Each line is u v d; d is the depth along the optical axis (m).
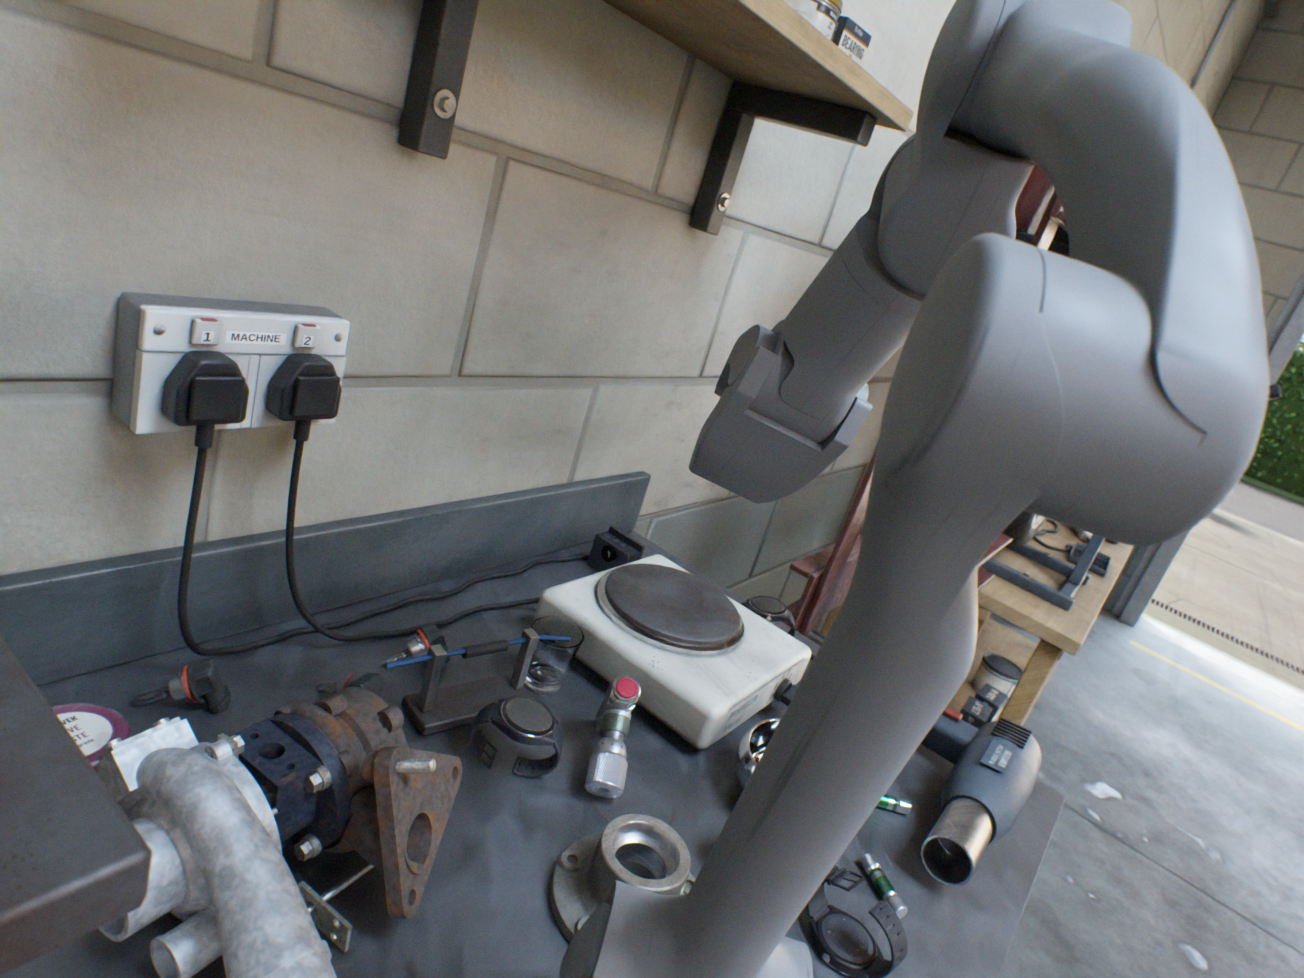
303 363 0.584
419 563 0.834
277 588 0.705
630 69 0.792
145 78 0.486
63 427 0.535
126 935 0.402
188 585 0.635
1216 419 0.178
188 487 0.622
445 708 0.670
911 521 0.217
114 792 0.439
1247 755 3.250
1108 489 0.189
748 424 0.508
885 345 0.449
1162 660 3.962
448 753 0.640
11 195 0.461
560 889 0.542
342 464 0.728
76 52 0.456
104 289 0.518
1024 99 0.259
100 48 0.463
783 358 0.485
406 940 0.487
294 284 0.617
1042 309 0.180
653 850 0.566
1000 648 2.919
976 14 0.326
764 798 0.300
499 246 0.761
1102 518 0.198
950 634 0.233
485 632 0.810
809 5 0.721
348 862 0.523
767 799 0.298
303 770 0.467
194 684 0.587
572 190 0.803
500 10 0.652
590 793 0.648
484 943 0.500
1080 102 0.223
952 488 0.200
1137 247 0.200
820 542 1.951
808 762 0.277
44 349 0.507
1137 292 0.188
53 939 0.200
